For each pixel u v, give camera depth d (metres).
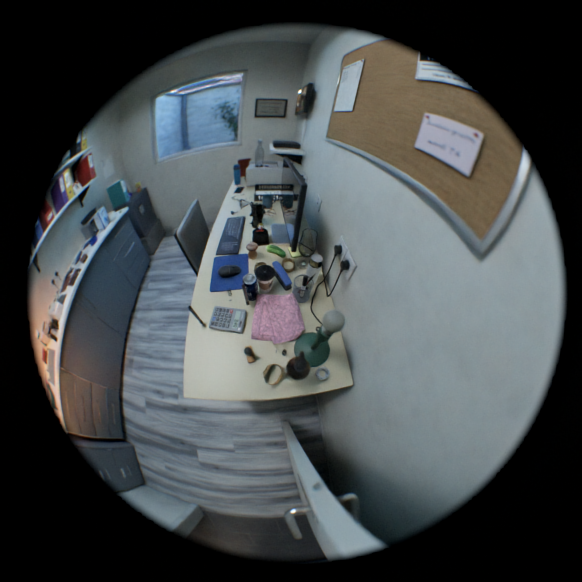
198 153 1.289
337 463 0.651
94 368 0.501
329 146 0.622
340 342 0.657
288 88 0.814
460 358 0.183
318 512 0.087
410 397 0.293
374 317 0.472
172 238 1.933
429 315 0.271
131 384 0.860
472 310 0.169
